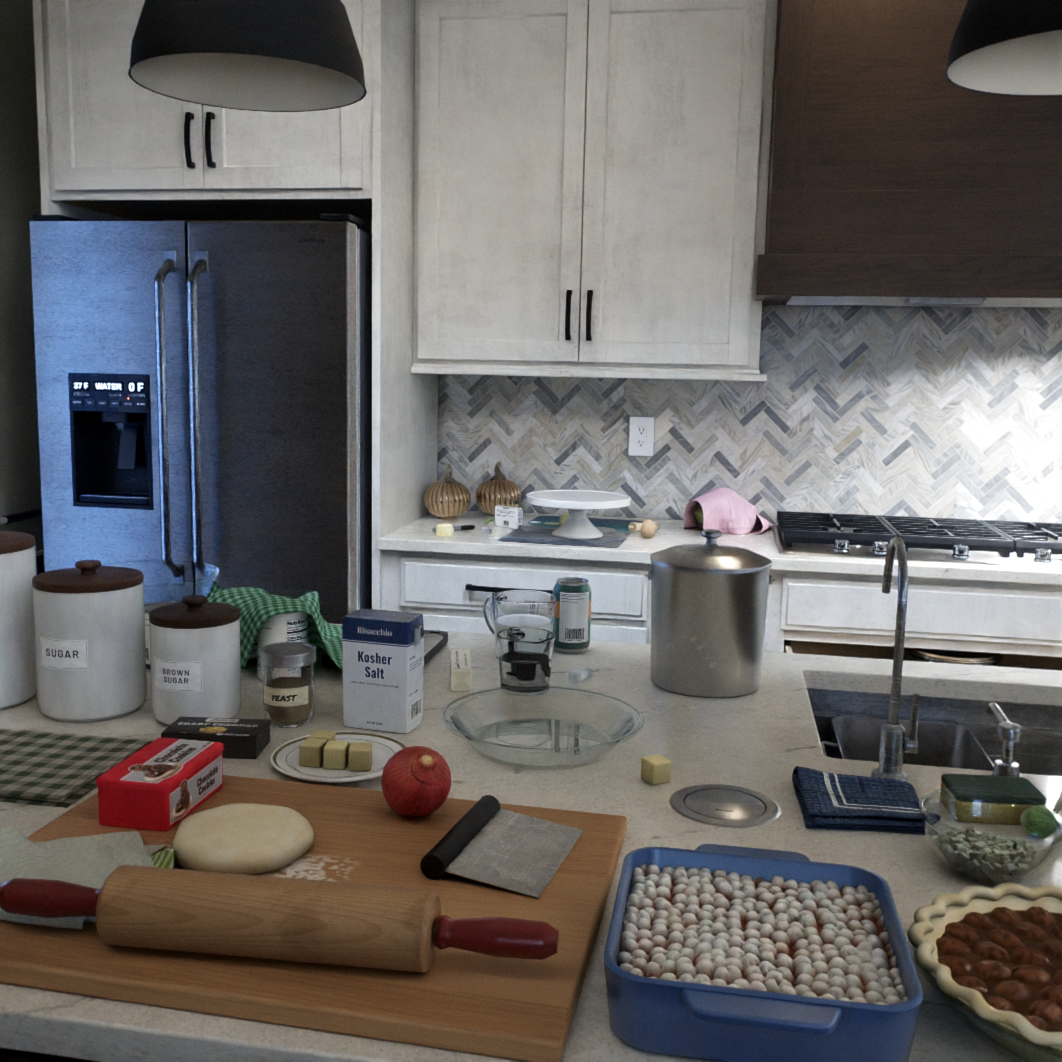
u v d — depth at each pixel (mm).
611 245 3139
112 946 865
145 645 1518
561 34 3083
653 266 3126
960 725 1747
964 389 3314
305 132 2942
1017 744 1733
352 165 2923
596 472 3548
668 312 3137
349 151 2919
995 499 3341
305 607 1646
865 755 1766
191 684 1418
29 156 3555
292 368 2913
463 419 3603
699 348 3126
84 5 3003
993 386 3299
